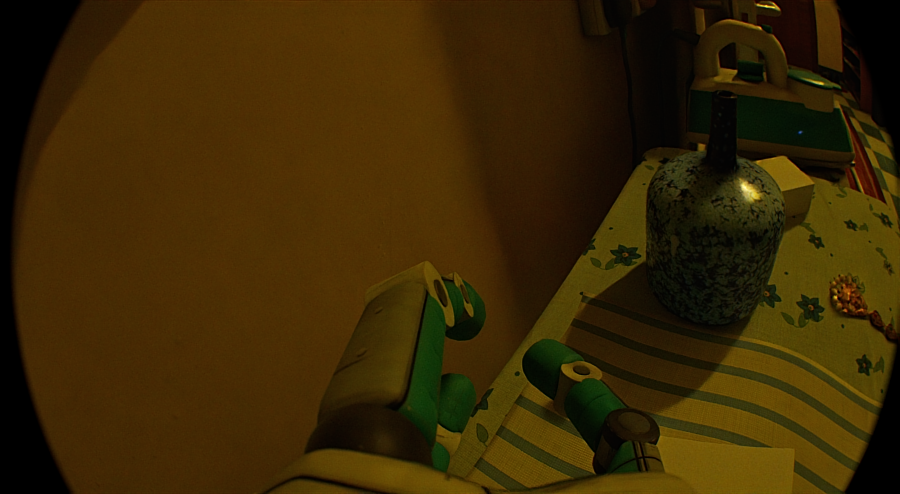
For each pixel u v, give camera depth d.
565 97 0.397
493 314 0.377
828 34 2.050
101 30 0.092
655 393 0.194
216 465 0.182
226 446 0.187
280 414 0.215
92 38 0.089
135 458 0.139
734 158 0.176
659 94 0.431
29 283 0.086
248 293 0.186
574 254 0.502
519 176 0.359
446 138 0.275
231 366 0.185
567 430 0.196
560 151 0.412
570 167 0.439
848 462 0.099
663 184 0.207
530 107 0.349
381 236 0.250
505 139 0.329
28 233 0.083
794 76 0.274
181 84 0.135
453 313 0.099
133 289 0.136
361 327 0.074
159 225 0.143
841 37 1.877
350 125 0.212
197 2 0.126
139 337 0.141
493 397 0.229
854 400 0.122
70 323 0.109
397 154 0.244
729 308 0.193
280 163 0.186
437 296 0.091
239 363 0.188
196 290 0.163
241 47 0.152
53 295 0.100
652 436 0.092
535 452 0.192
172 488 0.158
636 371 0.209
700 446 0.137
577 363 0.136
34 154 0.079
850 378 0.134
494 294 0.370
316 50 0.183
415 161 0.257
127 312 0.135
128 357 0.137
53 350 0.099
